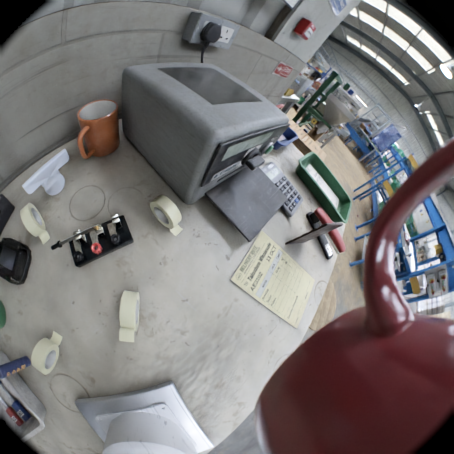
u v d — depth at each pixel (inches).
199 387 7.67
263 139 9.90
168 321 8.77
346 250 80.99
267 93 28.87
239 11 8.97
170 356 7.95
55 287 6.43
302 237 12.82
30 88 3.04
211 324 9.67
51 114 6.39
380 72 208.33
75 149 9.61
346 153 166.23
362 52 193.41
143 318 8.26
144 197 10.93
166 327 8.58
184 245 10.92
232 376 8.68
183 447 3.51
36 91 3.69
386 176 137.33
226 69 16.36
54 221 7.55
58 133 8.33
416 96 152.24
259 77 21.94
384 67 175.53
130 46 6.66
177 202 11.83
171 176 10.31
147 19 4.96
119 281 8.45
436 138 174.61
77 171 9.26
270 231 14.32
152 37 7.01
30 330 4.41
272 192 14.19
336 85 44.90
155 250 10.03
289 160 20.45
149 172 11.77
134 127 9.65
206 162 7.74
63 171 8.70
